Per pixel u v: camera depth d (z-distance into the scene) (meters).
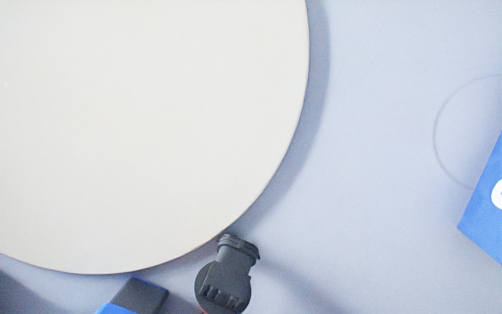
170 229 0.196
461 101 0.176
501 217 0.154
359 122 0.182
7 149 0.200
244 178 0.189
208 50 0.182
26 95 0.195
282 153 0.185
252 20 0.178
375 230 0.188
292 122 0.183
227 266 0.174
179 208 0.194
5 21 0.191
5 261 0.213
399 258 0.189
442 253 0.186
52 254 0.206
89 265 0.204
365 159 0.184
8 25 0.191
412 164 0.182
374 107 0.180
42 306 0.214
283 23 0.177
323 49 0.180
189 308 0.204
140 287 0.196
